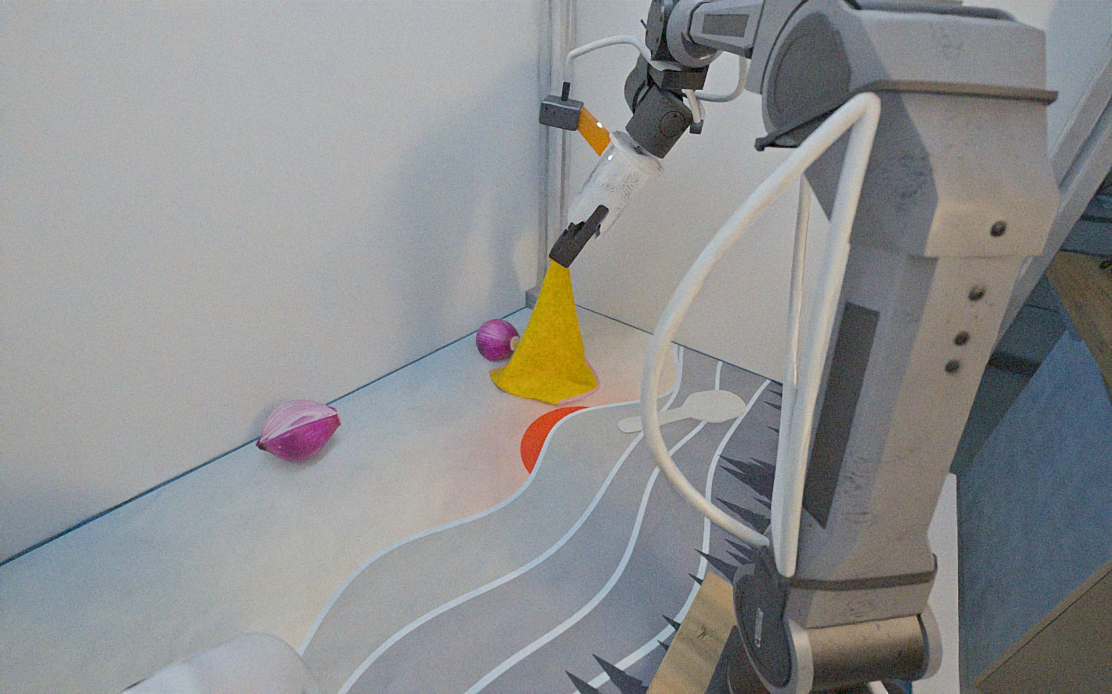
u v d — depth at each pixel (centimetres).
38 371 36.5
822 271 16.6
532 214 78.6
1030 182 15.5
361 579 38.6
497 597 37.7
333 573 38.9
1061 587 93.6
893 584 20.6
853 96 15.9
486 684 32.3
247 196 43.8
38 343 35.9
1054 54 39.2
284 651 17.6
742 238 62.5
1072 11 37.7
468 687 32.1
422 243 62.2
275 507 44.6
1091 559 88.6
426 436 54.2
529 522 44.2
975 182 15.2
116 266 38.0
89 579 37.7
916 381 17.3
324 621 35.5
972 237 15.5
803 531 21.8
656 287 74.6
